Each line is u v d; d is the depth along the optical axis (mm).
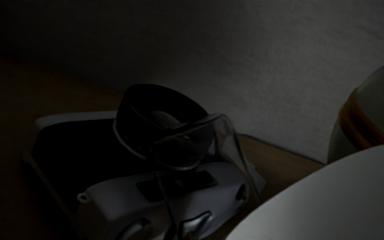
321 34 376
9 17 351
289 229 222
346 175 230
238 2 358
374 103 260
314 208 228
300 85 398
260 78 392
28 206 244
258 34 372
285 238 220
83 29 360
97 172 233
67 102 329
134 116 248
